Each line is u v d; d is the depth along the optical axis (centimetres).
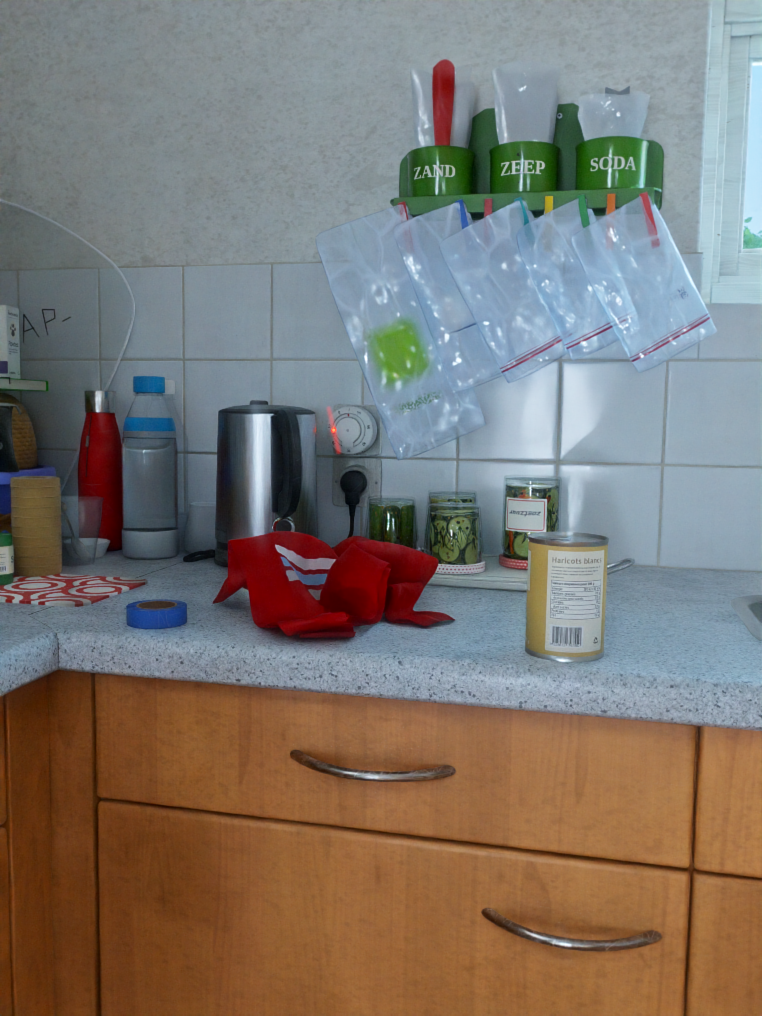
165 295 151.3
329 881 91.1
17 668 85.3
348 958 91.4
